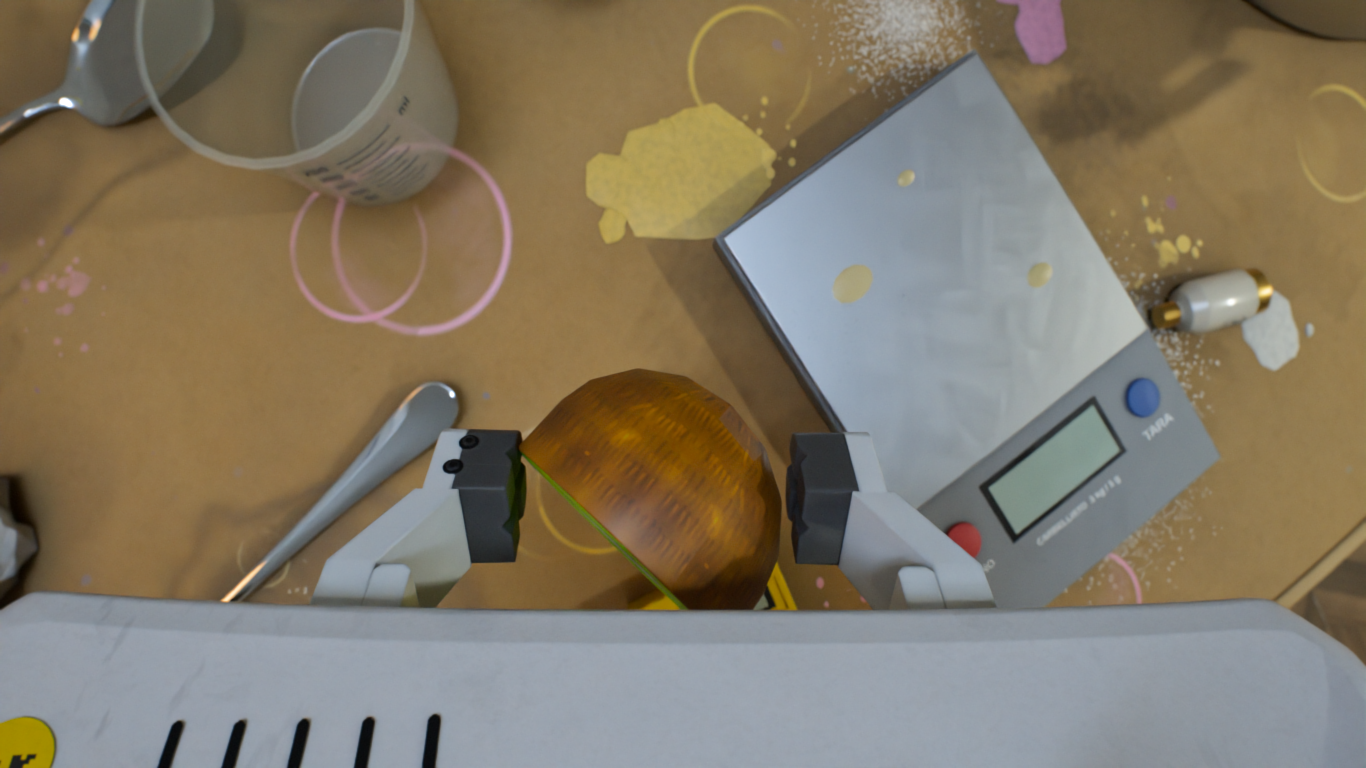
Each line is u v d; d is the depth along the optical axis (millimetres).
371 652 103
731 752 94
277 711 96
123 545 326
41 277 327
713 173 338
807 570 337
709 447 143
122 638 102
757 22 341
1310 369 348
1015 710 98
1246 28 350
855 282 317
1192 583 344
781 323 317
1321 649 103
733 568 140
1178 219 346
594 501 136
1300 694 98
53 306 327
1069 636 107
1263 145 349
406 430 324
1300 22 341
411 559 133
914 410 318
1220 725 96
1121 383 325
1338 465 347
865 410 317
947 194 320
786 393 338
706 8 340
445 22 336
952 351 319
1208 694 99
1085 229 322
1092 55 346
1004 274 320
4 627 102
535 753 93
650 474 137
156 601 108
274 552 321
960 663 104
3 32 328
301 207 332
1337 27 336
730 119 339
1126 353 325
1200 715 97
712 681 101
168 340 329
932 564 127
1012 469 322
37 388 326
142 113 330
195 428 328
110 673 98
